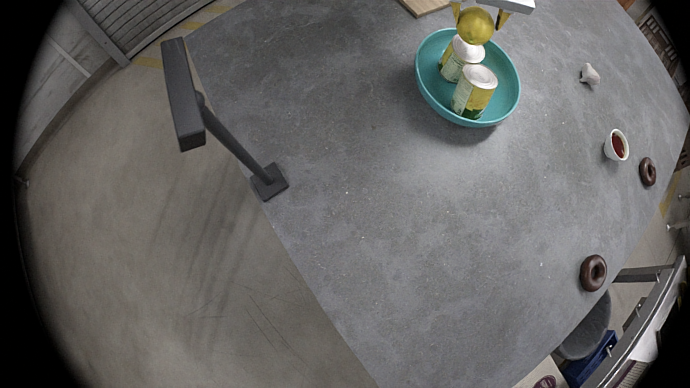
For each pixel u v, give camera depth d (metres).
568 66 0.726
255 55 0.704
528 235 0.616
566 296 0.582
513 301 0.583
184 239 1.347
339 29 0.723
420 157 0.650
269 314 1.284
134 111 1.501
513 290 0.589
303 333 1.268
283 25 0.726
